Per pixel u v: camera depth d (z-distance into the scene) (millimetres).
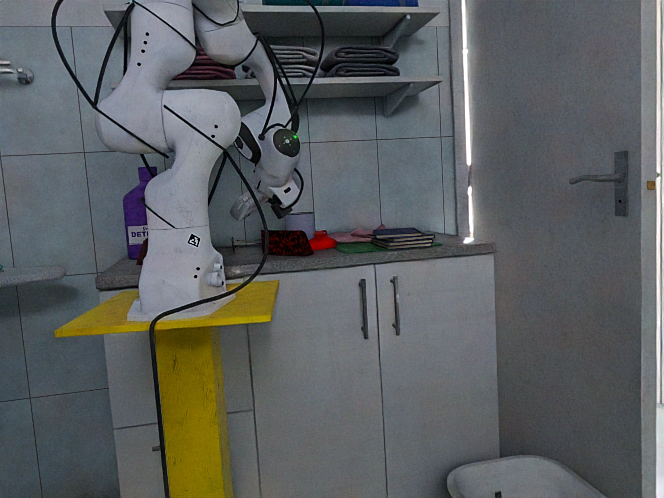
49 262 1820
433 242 1682
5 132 1758
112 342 1422
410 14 1737
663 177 2338
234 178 1922
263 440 1531
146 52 954
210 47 1200
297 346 1527
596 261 1401
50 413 1863
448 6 2028
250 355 1502
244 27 1209
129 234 1718
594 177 1284
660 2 2266
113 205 1846
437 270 1596
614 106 1292
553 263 1593
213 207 1916
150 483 1475
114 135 961
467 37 2034
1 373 1819
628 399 1323
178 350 1002
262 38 1251
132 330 873
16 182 1777
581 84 1405
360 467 1600
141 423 1456
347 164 2004
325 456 1574
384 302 1570
